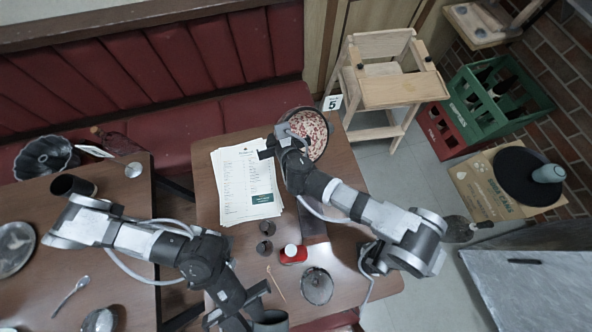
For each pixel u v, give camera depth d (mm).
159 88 1182
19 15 839
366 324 1277
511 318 1084
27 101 1054
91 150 670
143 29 938
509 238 1198
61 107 1129
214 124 1253
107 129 1240
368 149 1692
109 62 1007
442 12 1326
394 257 350
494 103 1155
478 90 1217
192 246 410
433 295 1331
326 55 1432
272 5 987
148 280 458
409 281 1359
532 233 1159
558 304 861
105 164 848
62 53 928
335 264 718
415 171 1625
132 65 1041
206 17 958
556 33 1107
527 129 1336
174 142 1214
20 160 1081
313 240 666
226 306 430
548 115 1223
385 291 689
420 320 1284
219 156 858
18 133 1262
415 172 1622
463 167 1471
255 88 1453
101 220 401
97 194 805
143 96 1209
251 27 1037
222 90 1388
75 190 721
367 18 1266
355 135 1380
